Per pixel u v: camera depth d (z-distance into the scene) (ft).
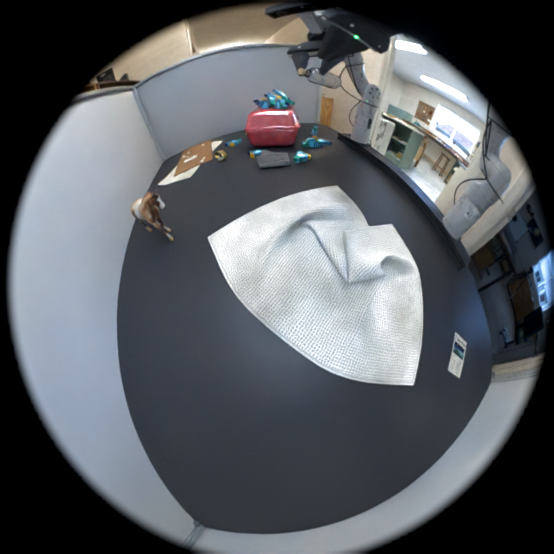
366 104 1.020
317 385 0.747
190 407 0.694
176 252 1.121
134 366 0.770
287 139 1.600
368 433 0.587
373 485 0.354
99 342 0.627
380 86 1.233
